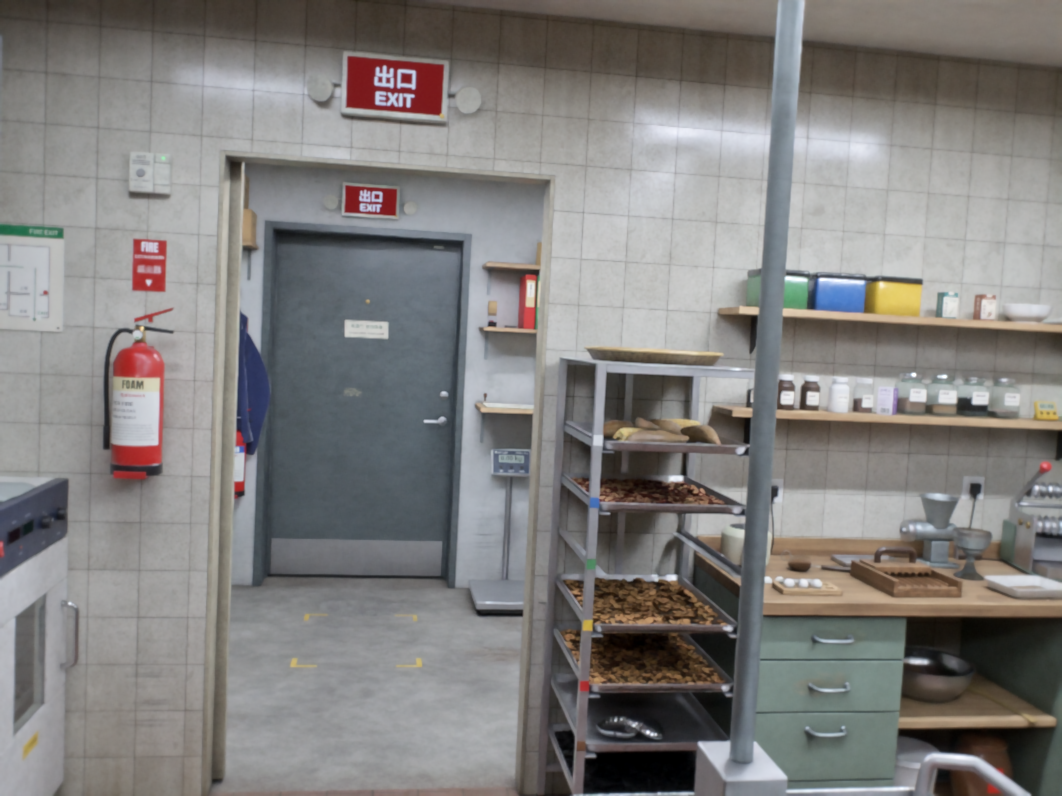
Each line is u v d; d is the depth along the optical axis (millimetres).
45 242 2981
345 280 5975
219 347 3094
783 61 862
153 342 3053
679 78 3242
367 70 3046
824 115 3325
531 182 3280
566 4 3055
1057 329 3290
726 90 3268
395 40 3097
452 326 6092
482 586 5730
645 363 2809
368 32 3083
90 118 2979
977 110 3407
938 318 3223
